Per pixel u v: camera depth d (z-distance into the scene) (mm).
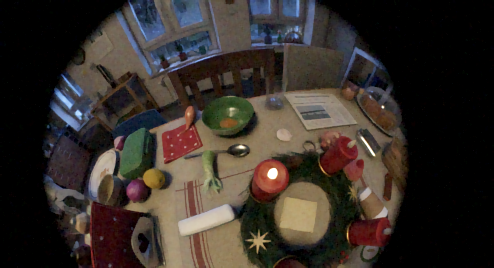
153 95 1597
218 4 715
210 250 224
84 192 1352
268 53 331
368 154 243
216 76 401
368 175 214
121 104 1496
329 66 404
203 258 216
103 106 1361
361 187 209
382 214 116
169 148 379
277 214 240
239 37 1132
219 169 321
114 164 387
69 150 1144
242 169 308
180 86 377
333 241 151
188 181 319
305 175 231
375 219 85
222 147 354
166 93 1644
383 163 209
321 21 779
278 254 155
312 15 751
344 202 175
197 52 1252
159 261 212
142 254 179
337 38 821
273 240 171
